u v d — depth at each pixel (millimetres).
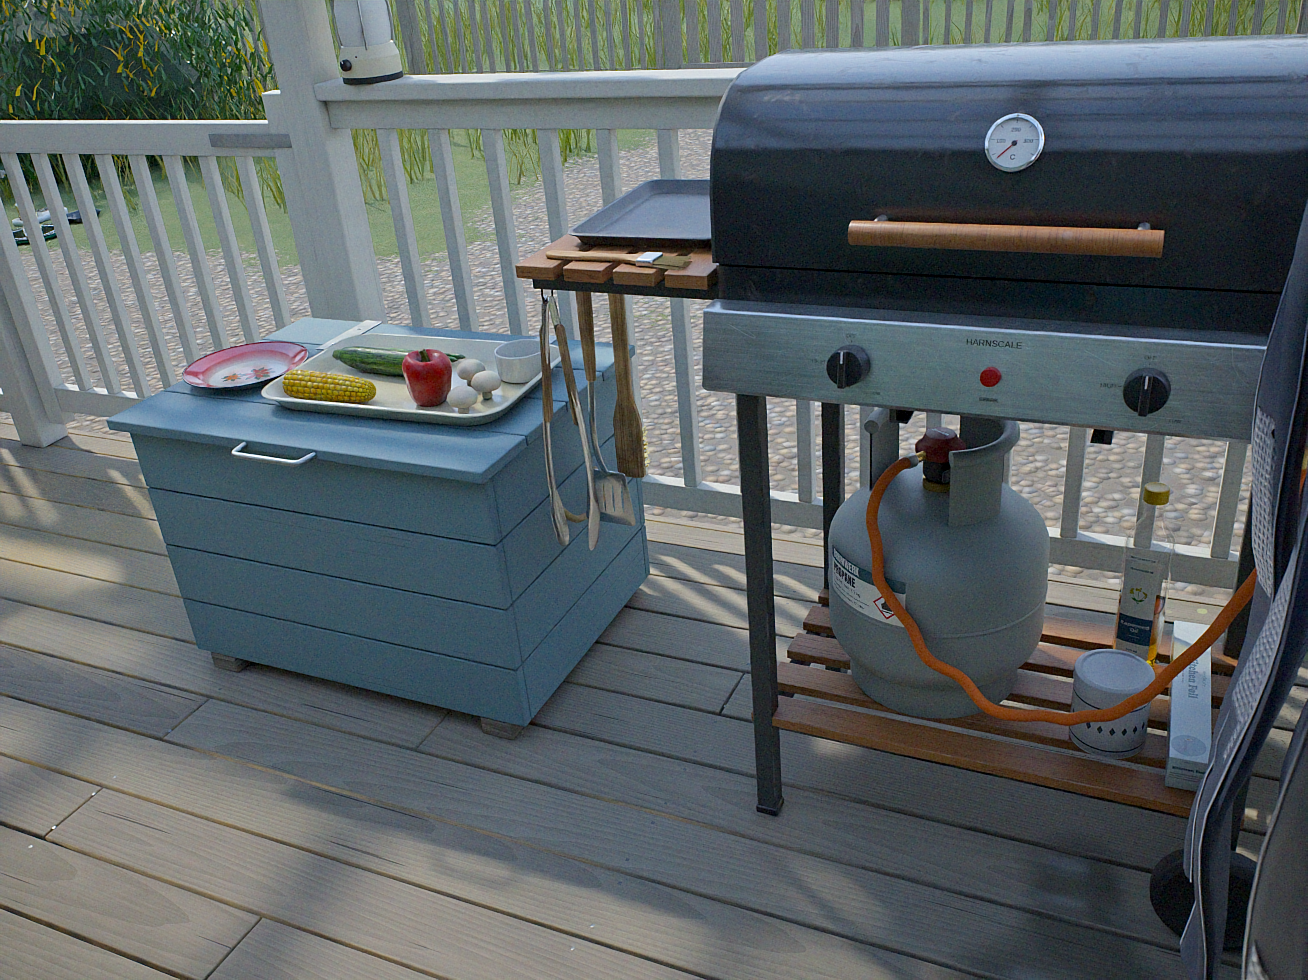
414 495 1791
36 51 6561
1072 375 1200
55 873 1774
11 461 3184
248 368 2140
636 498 2214
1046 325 1216
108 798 1916
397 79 2276
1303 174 1081
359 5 2194
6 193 6414
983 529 1520
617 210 1647
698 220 1586
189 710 2111
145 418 1971
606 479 1846
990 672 1568
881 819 1727
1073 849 1646
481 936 1597
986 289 1242
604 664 2128
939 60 1308
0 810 1913
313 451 1804
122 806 1896
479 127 2235
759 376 1346
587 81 2069
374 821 1815
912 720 1919
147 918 1678
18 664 2292
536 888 1665
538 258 1496
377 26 2226
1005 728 1605
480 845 1750
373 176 5608
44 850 1821
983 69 1247
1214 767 809
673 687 2051
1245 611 1661
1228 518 1976
